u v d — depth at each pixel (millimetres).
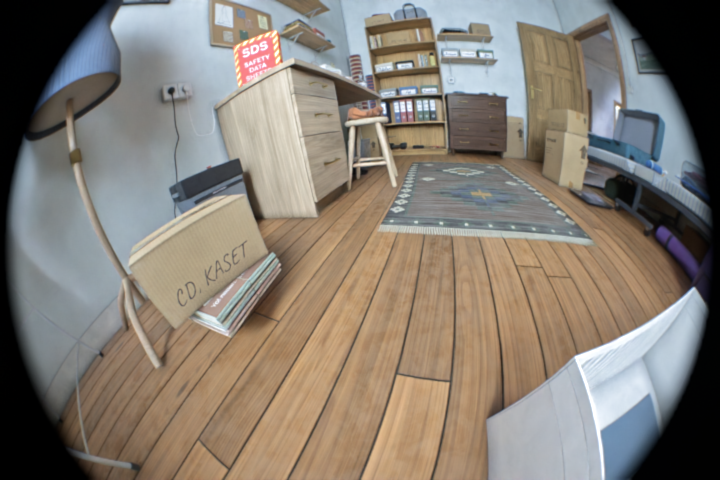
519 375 239
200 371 319
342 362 341
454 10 1213
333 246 707
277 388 301
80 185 159
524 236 583
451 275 494
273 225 980
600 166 2458
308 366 339
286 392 293
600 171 1816
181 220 316
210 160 841
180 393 261
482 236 622
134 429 136
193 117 667
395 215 845
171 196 632
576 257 425
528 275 428
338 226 841
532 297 368
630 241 371
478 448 165
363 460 187
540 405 101
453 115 1920
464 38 1418
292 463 182
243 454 183
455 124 1971
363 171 1671
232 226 349
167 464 110
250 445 200
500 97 1538
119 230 437
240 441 203
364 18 1510
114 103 247
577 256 427
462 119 1902
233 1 450
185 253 270
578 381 68
